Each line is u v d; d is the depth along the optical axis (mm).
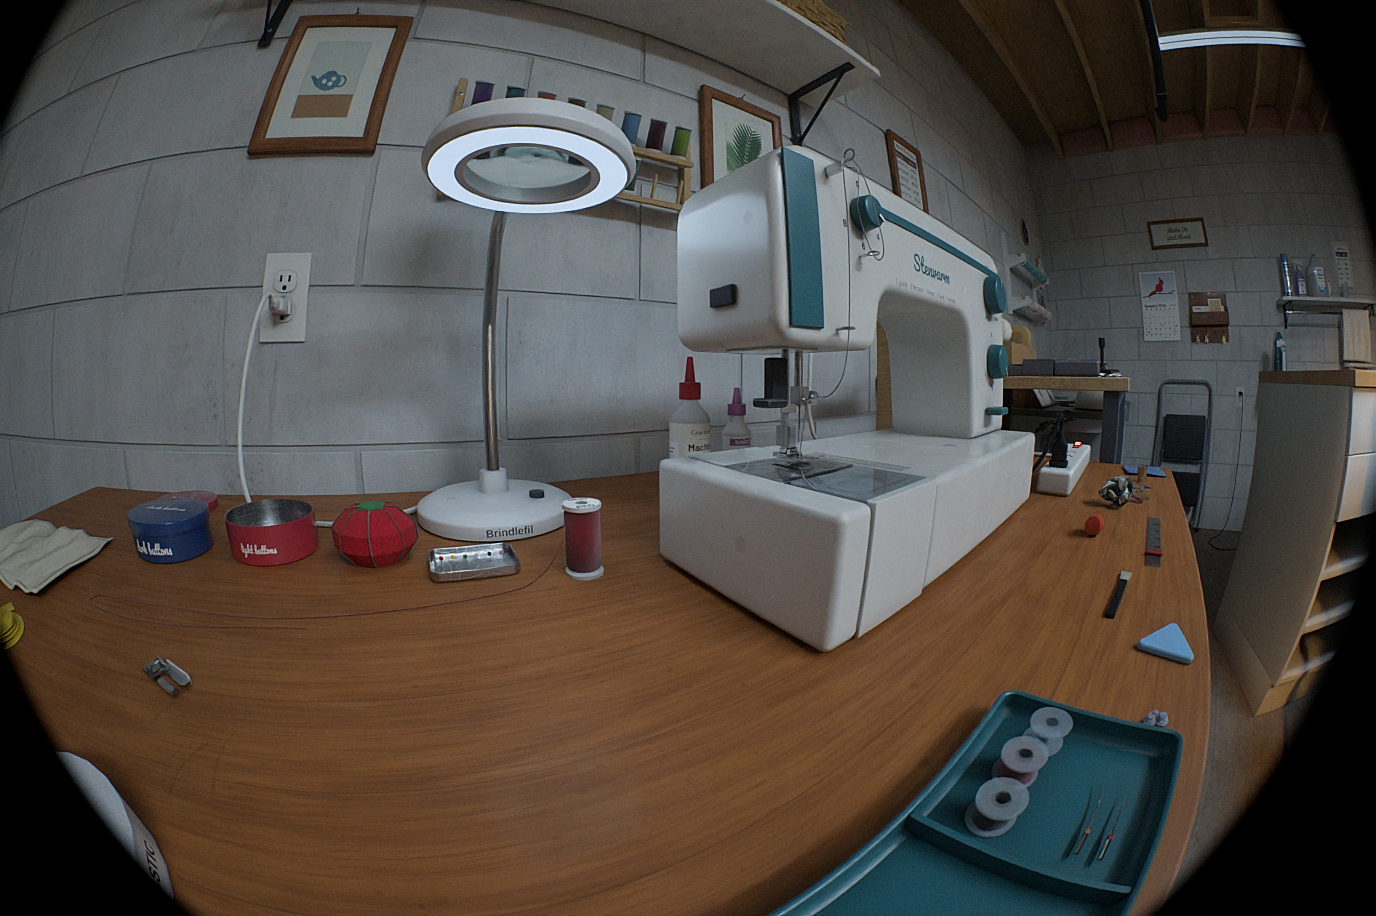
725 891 67
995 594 225
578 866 76
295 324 416
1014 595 217
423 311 511
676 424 462
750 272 243
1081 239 1961
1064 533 292
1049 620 176
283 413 412
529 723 146
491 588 273
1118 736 67
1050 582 218
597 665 196
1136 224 1578
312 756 88
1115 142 1524
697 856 82
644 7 583
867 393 985
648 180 678
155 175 260
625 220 658
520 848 79
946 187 1296
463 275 537
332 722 112
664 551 329
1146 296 1585
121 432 256
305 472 427
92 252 199
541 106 227
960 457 296
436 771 106
